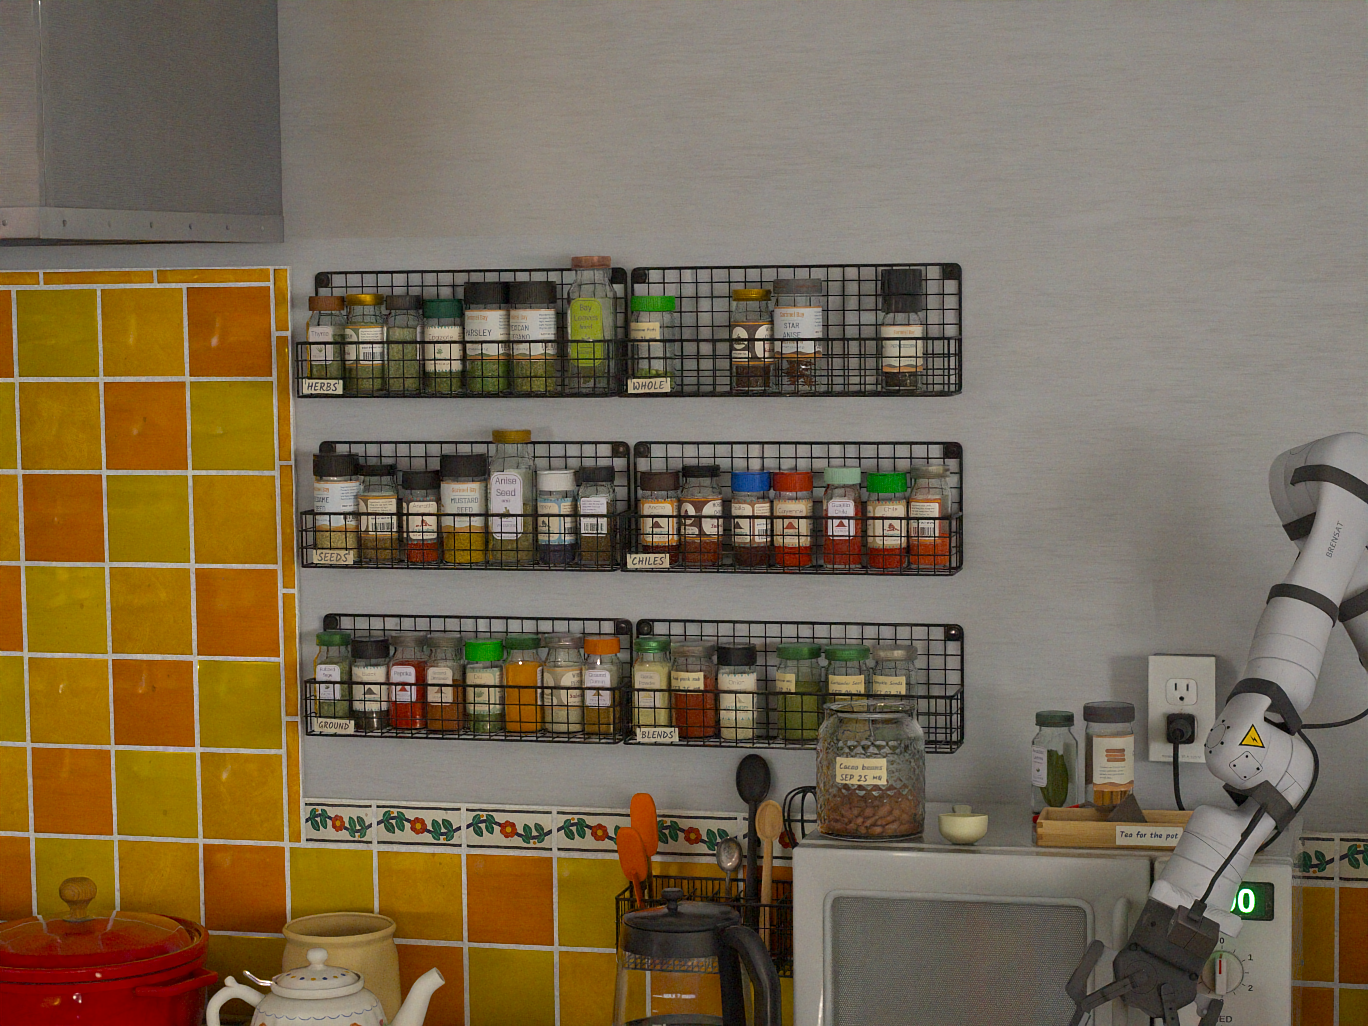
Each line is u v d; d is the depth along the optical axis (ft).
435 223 10.887
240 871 11.280
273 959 11.278
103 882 11.431
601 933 10.934
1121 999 9.017
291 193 11.020
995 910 9.485
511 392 10.768
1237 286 10.173
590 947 10.954
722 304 10.640
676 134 10.627
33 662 11.424
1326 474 9.334
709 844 10.797
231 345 11.097
